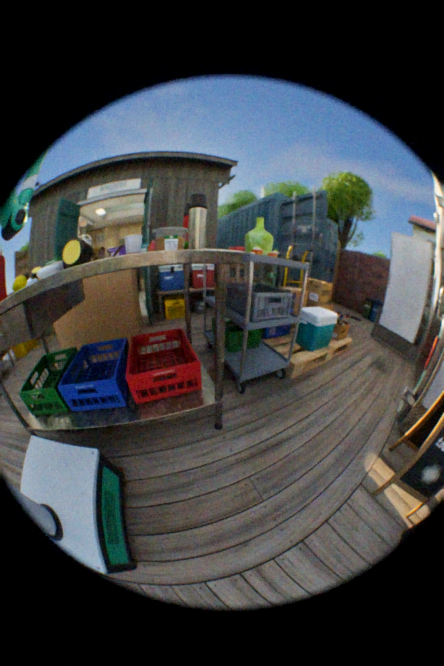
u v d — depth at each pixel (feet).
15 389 1.860
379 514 0.687
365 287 11.270
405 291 4.588
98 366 2.792
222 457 2.289
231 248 7.852
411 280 4.064
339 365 4.762
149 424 2.703
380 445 1.988
